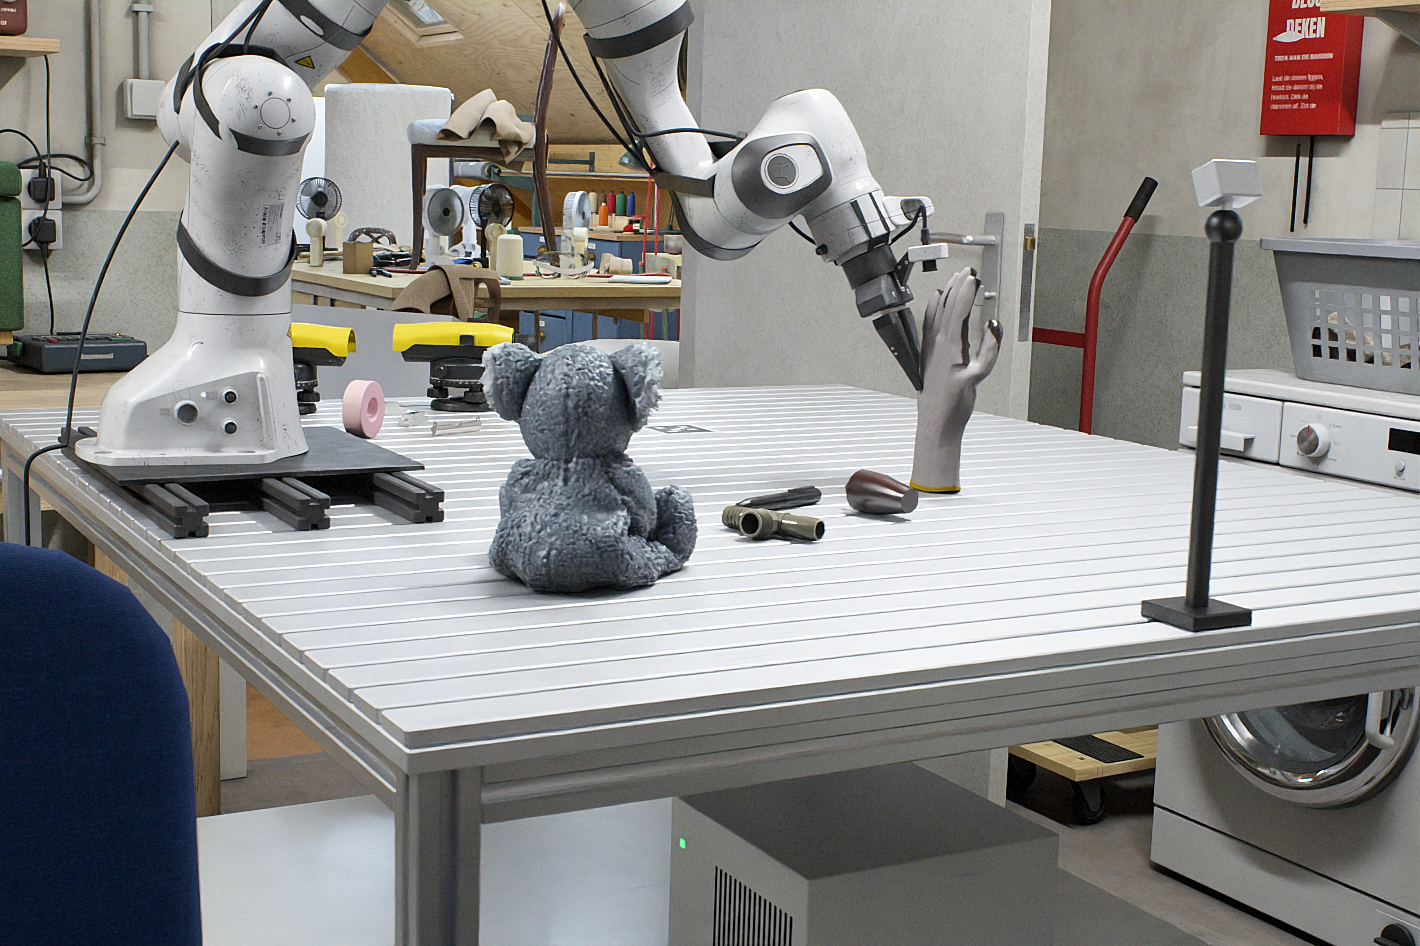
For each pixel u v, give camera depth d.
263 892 2.371
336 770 3.594
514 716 1.132
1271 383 2.913
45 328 3.229
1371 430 2.741
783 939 1.864
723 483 2.022
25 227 3.144
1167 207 3.883
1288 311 2.985
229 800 3.406
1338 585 1.588
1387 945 2.735
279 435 1.856
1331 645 1.462
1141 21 3.920
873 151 3.346
